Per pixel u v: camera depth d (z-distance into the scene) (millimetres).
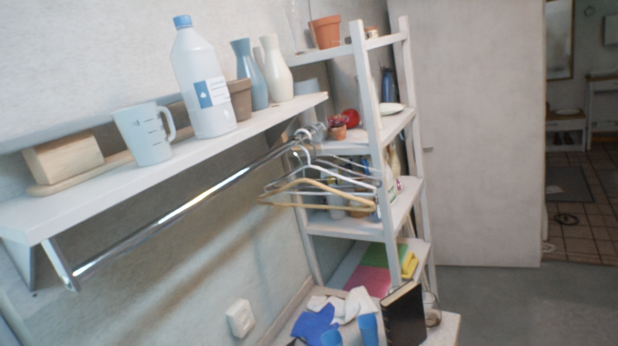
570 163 3851
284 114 856
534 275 2391
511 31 1955
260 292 1177
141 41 811
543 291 2240
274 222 1248
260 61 1155
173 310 880
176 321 887
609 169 3529
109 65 746
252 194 1147
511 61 2013
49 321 642
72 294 678
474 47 2052
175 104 892
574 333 1906
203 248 967
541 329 1980
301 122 1270
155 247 839
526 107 2079
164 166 566
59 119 662
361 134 1235
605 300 2060
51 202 503
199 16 961
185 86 692
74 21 685
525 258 2450
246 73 928
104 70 737
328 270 1595
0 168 582
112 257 502
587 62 3993
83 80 700
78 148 596
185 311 911
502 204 2359
